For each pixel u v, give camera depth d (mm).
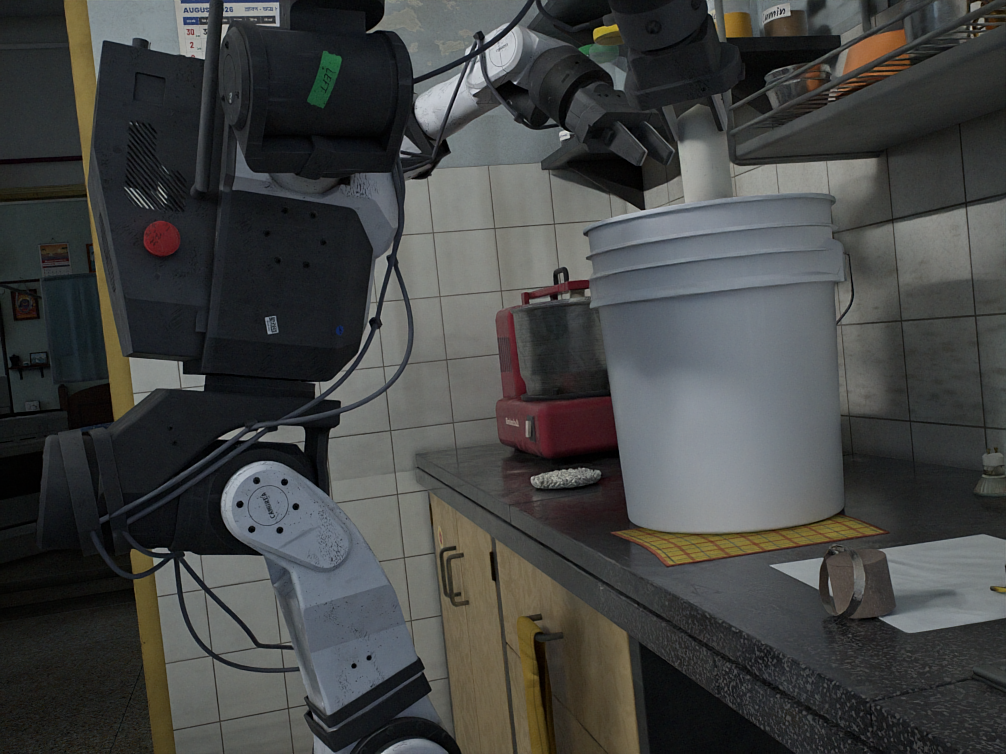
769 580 868
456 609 2034
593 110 1129
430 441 2245
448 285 2251
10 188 4791
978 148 1231
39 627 4342
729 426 1049
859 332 1514
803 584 845
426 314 2239
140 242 895
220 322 920
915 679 609
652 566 962
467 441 2267
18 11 4728
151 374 2088
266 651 2157
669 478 1087
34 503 6167
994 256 1225
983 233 1239
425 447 2242
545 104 1209
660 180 2158
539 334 1824
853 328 1528
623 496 1378
